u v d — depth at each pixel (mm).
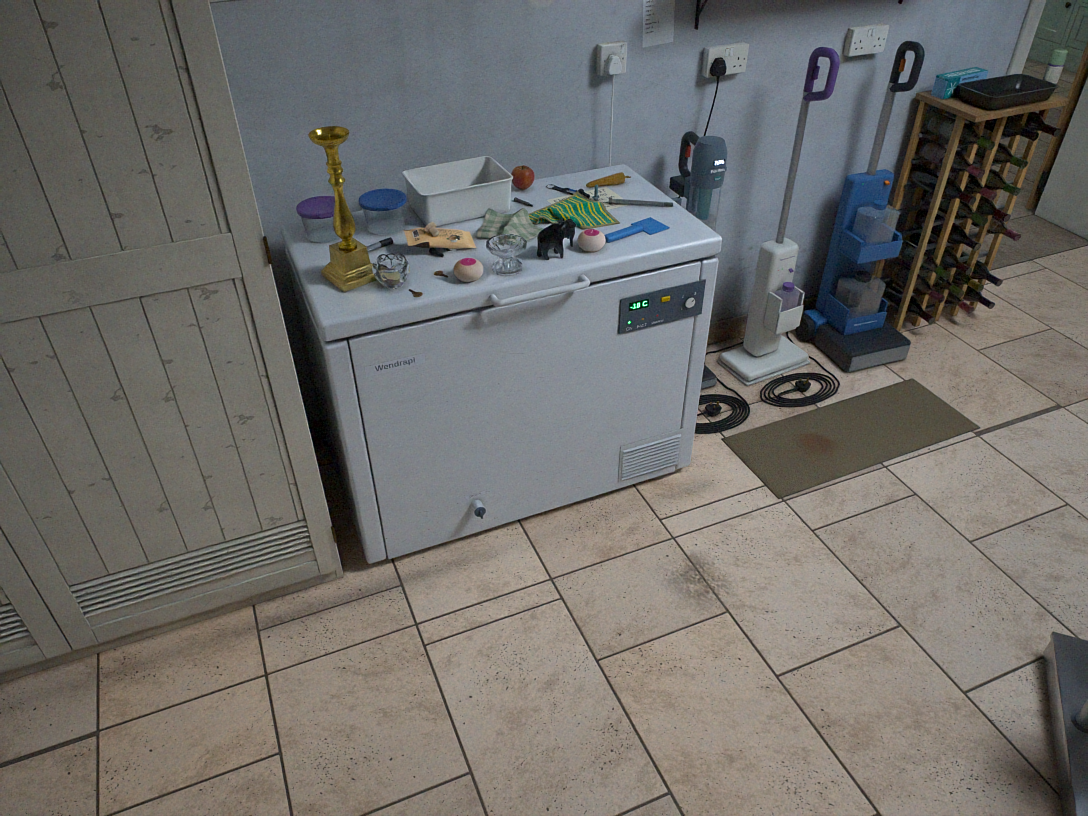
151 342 1723
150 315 1690
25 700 2063
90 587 2024
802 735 1966
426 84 2279
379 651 2166
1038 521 2508
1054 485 2630
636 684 2080
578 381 2265
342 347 1913
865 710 2016
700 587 2322
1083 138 3862
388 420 2087
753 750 1937
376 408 2050
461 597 2303
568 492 2513
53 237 1533
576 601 2288
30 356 1642
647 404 2426
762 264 2924
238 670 2125
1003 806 1827
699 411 2951
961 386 3050
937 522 2509
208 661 2147
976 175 2862
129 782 1893
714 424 2884
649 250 2112
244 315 1770
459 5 2193
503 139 2460
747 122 2768
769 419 2911
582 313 2134
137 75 1437
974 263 3287
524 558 2414
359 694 2066
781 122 2823
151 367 1755
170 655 2163
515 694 2061
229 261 1685
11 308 1572
